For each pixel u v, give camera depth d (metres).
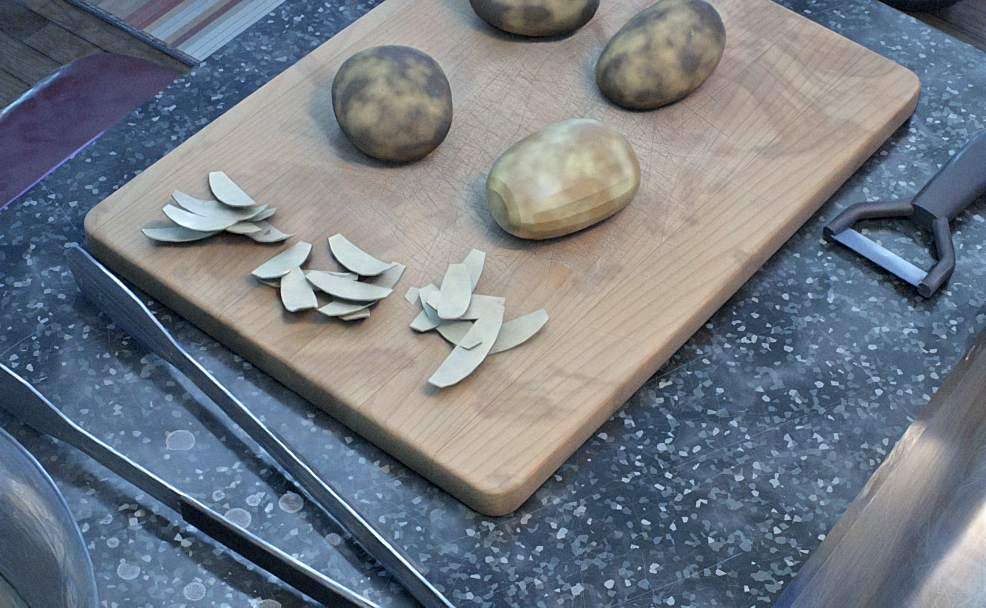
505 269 0.964
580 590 0.854
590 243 0.980
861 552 0.982
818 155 1.038
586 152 0.959
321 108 1.043
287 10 1.136
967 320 0.984
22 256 0.982
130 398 0.918
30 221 1.000
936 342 0.972
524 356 0.924
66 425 0.876
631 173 0.969
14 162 1.408
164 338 0.915
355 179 1.005
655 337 0.937
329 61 1.072
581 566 0.863
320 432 0.910
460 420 0.894
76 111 1.451
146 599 0.837
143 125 1.057
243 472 0.891
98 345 0.941
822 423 0.930
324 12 1.136
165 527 0.866
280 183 1.000
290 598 0.843
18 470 0.732
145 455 0.894
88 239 0.975
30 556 0.747
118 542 0.858
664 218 0.996
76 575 0.704
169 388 0.924
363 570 0.856
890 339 0.972
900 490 0.996
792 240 1.019
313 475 0.864
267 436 0.880
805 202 1.012
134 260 0.957
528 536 0.874
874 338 0.972
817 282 0.998
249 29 1.121
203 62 1.098
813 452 0.917
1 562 0.768
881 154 1.072
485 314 0.925
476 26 1.101
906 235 1.026
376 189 1.000
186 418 0.912
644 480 0.900
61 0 2.618
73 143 1.424
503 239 0.979
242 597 0.841
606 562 0.866
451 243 0.975
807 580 0.894
